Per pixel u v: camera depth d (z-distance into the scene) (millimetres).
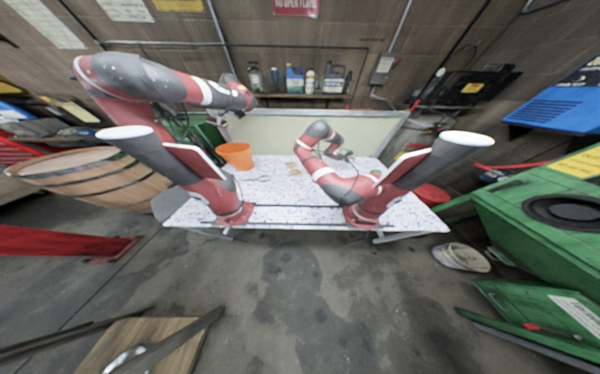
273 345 741
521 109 793
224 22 993
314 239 1270
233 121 1017
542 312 602
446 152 259
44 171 888
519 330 618
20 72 1254
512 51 991
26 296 897
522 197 603
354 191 397
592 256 458
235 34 1046
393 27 1018
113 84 257
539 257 610
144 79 252
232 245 1210
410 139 1281
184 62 1196
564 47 794
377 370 680
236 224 621
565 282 562
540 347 592
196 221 665
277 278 1004
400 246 1225
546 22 854
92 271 1024
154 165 296
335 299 908
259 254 1147
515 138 968
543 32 864
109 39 1068
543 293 600
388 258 1136
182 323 701
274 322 814
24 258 1094
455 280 1010
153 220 1424
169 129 1199
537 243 588
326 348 735
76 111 1538
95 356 612
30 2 912
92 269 1035
